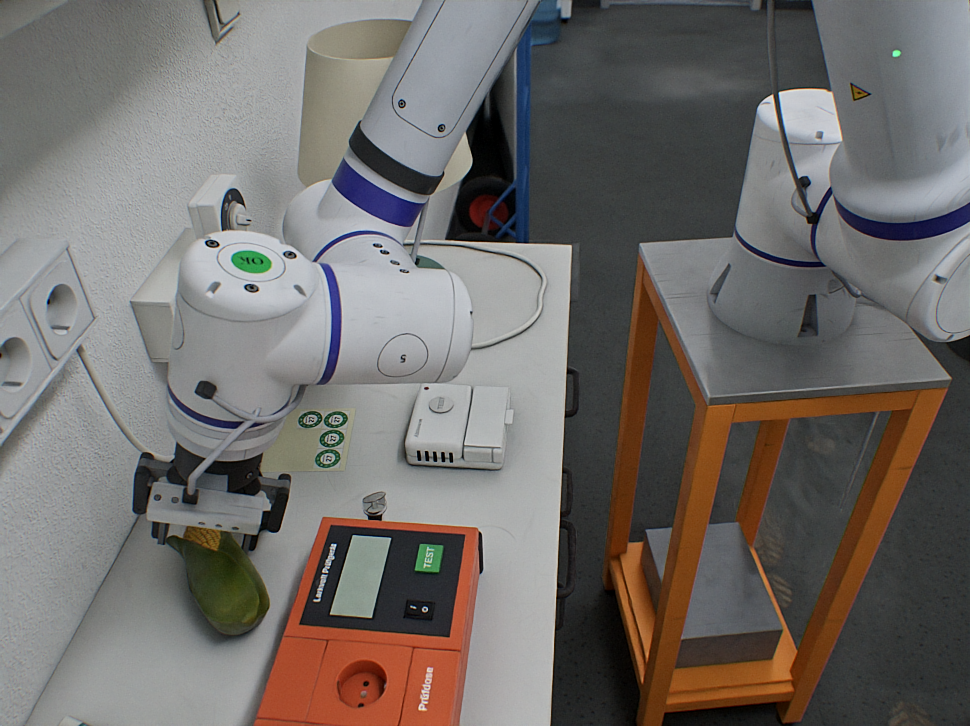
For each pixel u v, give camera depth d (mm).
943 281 817
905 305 855
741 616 1501
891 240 813
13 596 677
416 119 698
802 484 2081
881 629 1752
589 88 4233
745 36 4831
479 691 710
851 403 1047
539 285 1201
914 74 679
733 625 1487
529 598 783
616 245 3011
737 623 1490
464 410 941
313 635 678
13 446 669
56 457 728
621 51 4668
